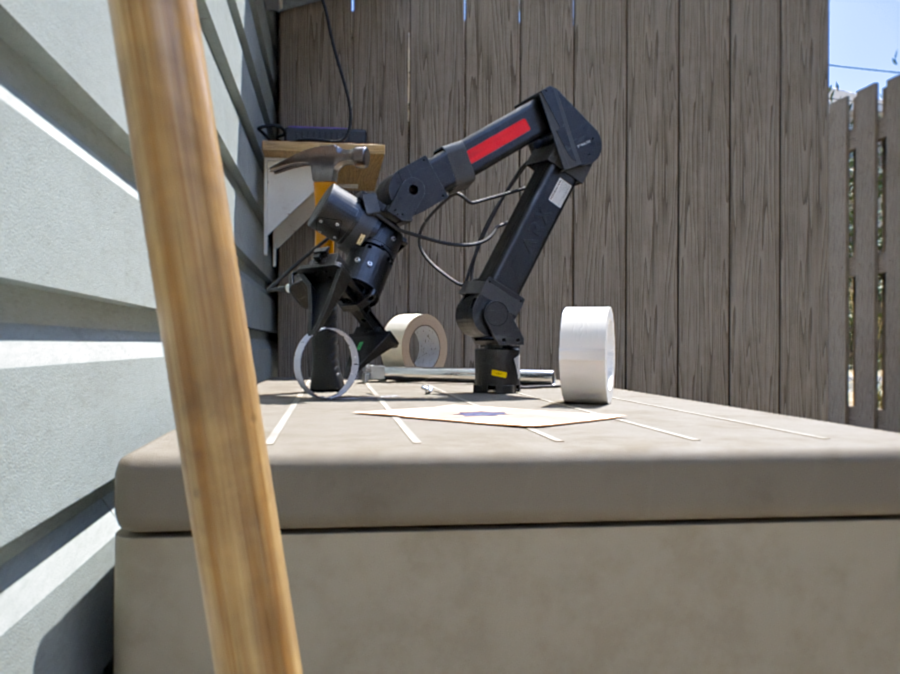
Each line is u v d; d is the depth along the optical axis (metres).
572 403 0.960
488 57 2.250
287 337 2.178
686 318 2.320
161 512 0.501
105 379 0.599
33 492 0.454
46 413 0.475
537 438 0.598
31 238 0.449
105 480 0.597
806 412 2.365
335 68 2.196
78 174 0.533
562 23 2.277
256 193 1.752
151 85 0.223
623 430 0.658
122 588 0.514
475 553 0.539
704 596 0.559
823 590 0.570
